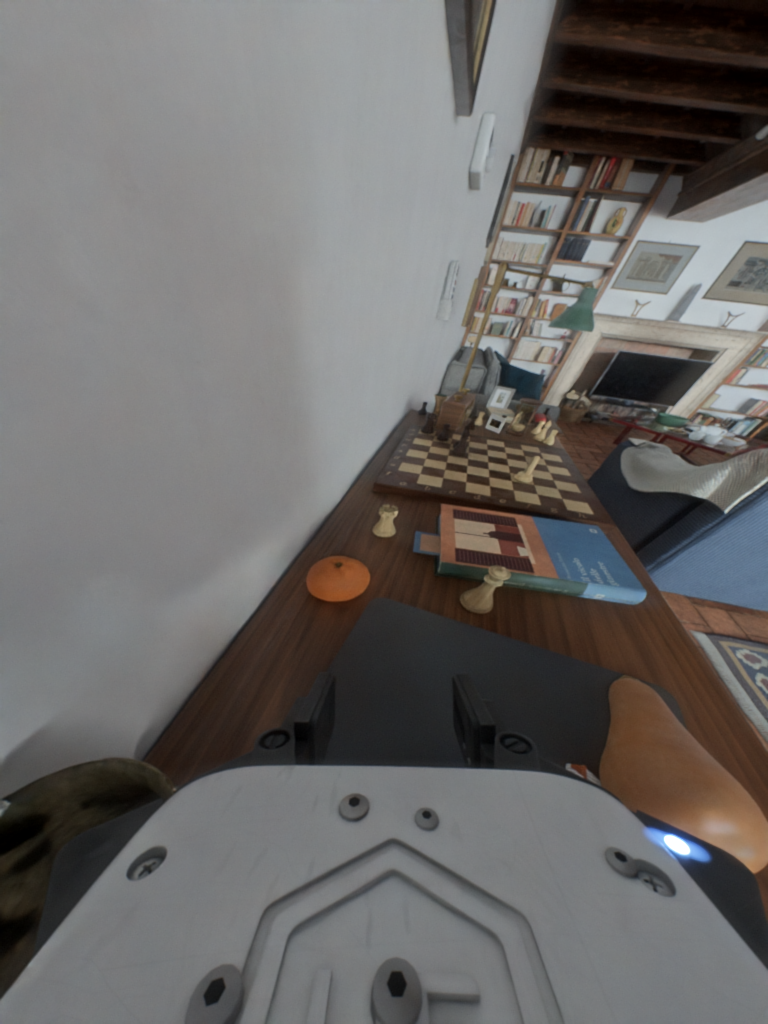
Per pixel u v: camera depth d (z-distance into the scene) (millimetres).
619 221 2775
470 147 568
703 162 2367
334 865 51
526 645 283
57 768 136
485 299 3357
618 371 3530
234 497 200
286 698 227
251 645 258
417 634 281
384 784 68
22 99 70
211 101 110
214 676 234
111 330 102
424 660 261
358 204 235
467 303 2178
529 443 726
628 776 173
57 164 79
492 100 631
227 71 112
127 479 125
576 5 1447
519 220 2888
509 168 1673
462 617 305
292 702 225
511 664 266
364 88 195
